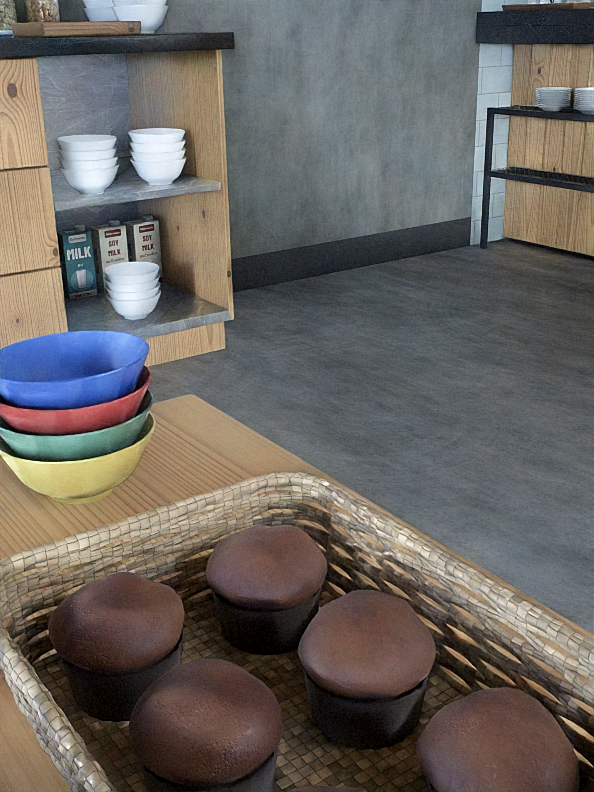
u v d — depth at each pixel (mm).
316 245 3445
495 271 3496
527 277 3407
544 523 1754
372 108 3409
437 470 1968
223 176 2505
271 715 404
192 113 2557
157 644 462
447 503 1833
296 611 513
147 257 2870
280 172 3263
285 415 2259
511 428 2161
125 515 683
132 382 674
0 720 484
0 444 695
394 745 455
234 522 574
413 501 1844
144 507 694
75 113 2773
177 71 2572
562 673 436
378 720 442
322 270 3494
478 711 389
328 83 3269
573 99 3513
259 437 807
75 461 652
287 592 499
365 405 2307
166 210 2816
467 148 3734
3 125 2103
